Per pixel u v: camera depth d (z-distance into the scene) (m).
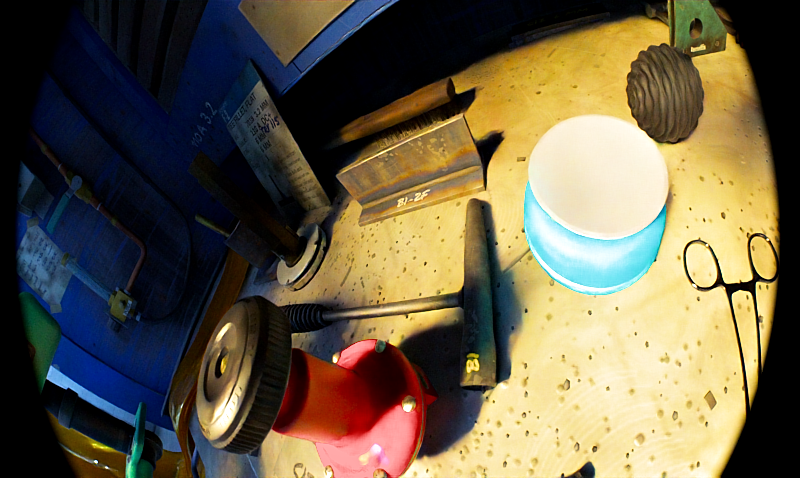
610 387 0.099
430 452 0.136
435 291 0.197
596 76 0.201
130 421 2.428
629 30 0.199
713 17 0.092
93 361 0.297
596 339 0.115
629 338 0.103
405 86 0.452
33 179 0.175
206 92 0.329
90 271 0.321
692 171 0.109
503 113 0.255
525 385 0.128
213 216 0.588
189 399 0.361
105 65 0.301
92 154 0.325
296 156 0.340
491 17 0.520
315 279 0.300
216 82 0.309
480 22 0.539
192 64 0.287
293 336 0.270
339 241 0.310
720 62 0.106
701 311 0.080
